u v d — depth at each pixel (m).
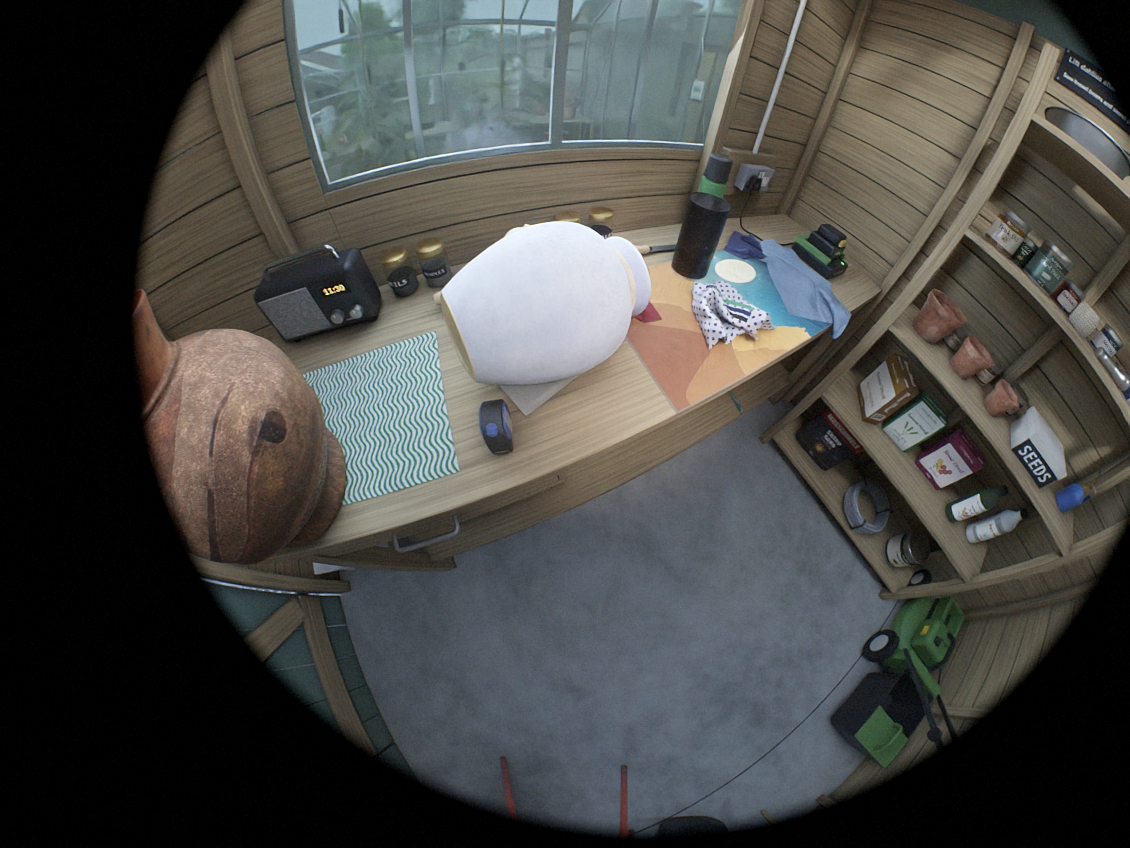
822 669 0.642
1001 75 0.375
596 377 0.515
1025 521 0.473
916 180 0.773
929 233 0.767
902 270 0.892
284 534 0.140
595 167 0.726
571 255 0.353
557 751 0.371
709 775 0.330
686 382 0.540
